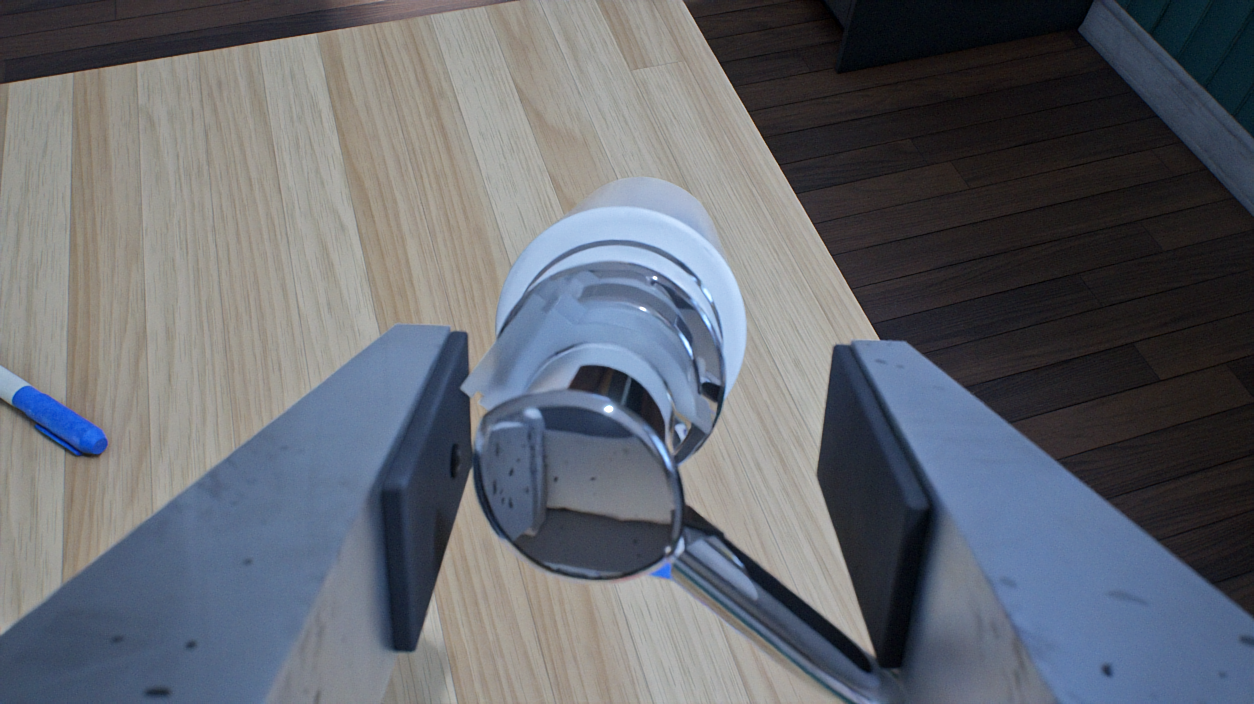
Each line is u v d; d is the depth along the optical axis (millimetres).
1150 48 2023
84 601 60
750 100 2032
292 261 619
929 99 2050
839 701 84
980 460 80
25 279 605
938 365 1641
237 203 648
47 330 582
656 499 79
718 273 136
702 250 135
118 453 534
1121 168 1940
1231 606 63
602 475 78
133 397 556
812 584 500
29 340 577
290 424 82
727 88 731
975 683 66
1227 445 1563
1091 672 56
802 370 580
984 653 65
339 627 66
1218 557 1447
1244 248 1820
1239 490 1515
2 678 53
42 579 491
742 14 2208
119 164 666
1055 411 1593
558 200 658
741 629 84
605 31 768
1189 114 1966
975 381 1624
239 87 717
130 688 53
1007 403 1599
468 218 645
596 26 772
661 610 490
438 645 476
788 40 2156
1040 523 71
